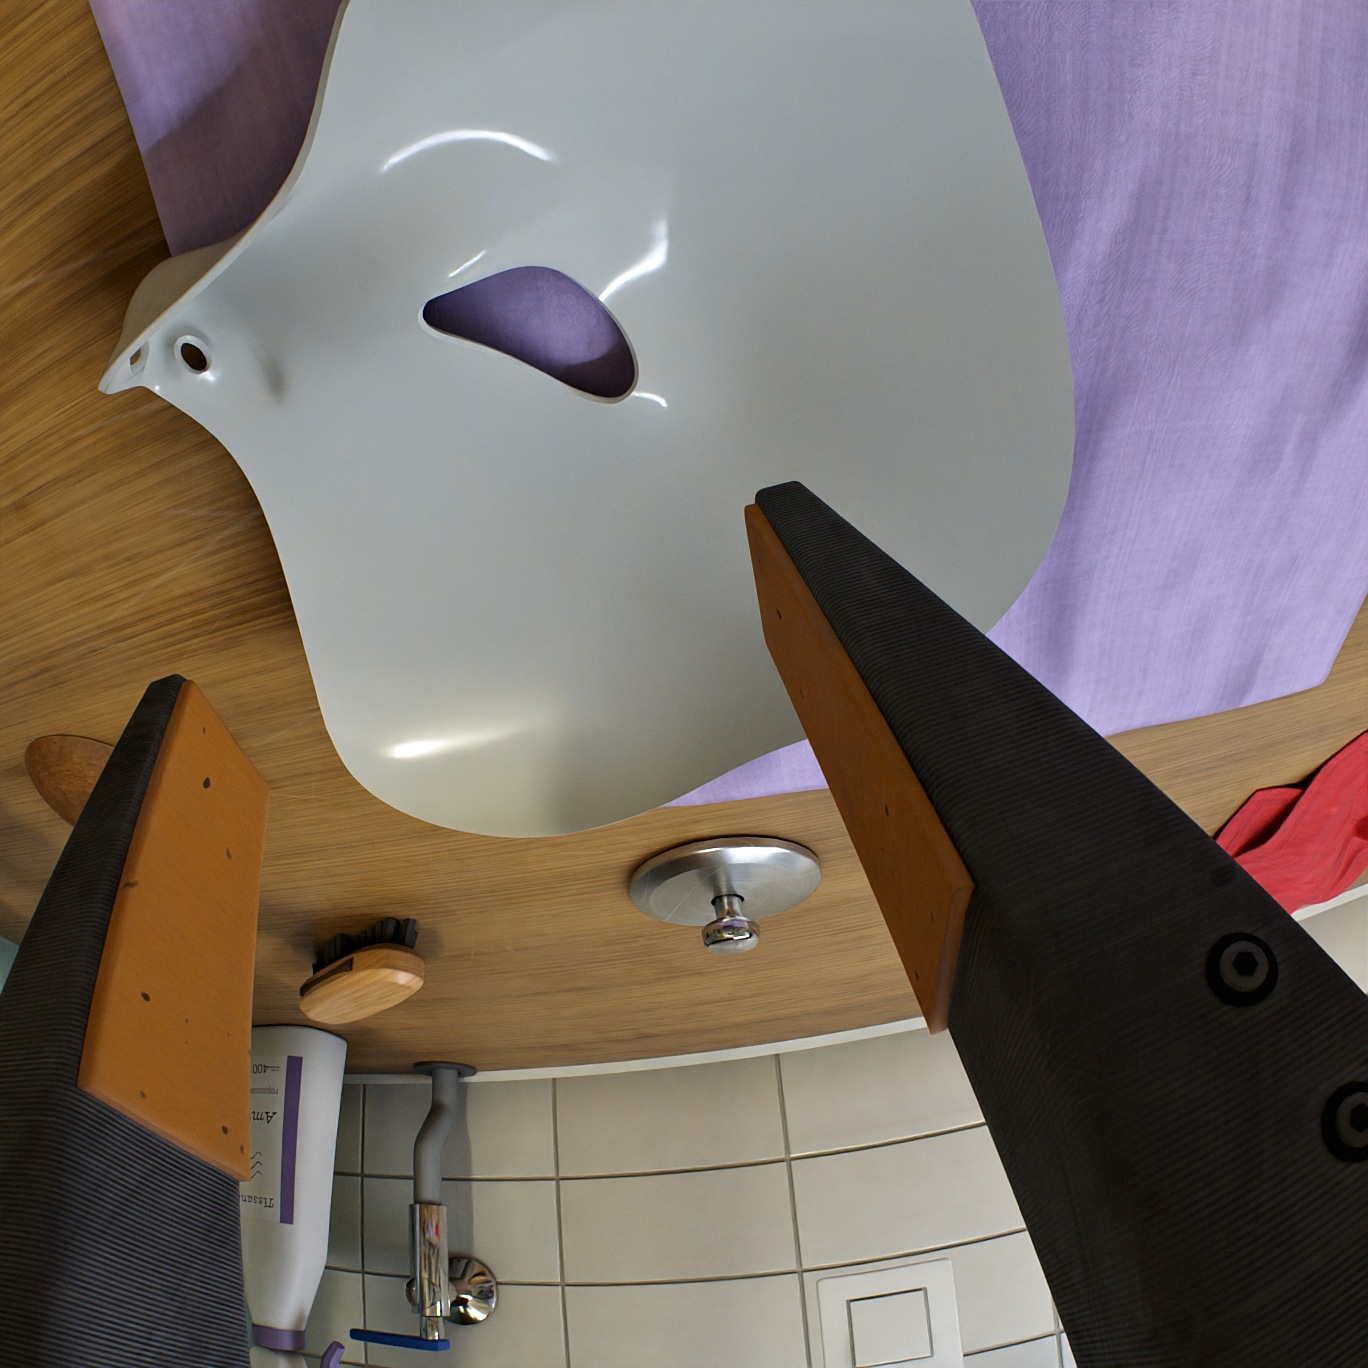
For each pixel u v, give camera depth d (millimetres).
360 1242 481
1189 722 245
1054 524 125
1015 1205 418
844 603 52
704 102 95
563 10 76
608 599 164
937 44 80
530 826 172
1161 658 214
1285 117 92
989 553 132
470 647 168
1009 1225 411
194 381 118
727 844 272
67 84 79
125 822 51
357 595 159
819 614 54
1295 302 124
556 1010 422
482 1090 537
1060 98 98
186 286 90
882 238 109
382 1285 459
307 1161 401
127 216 101
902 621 50
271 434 132
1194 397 144
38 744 208
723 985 403
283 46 85
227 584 170
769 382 131
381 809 249
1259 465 157
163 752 57
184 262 96
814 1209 448
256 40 83
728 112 96
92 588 165
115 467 140
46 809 241
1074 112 99
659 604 162
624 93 92
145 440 137
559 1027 449
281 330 113
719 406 136
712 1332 411
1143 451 156
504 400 135
